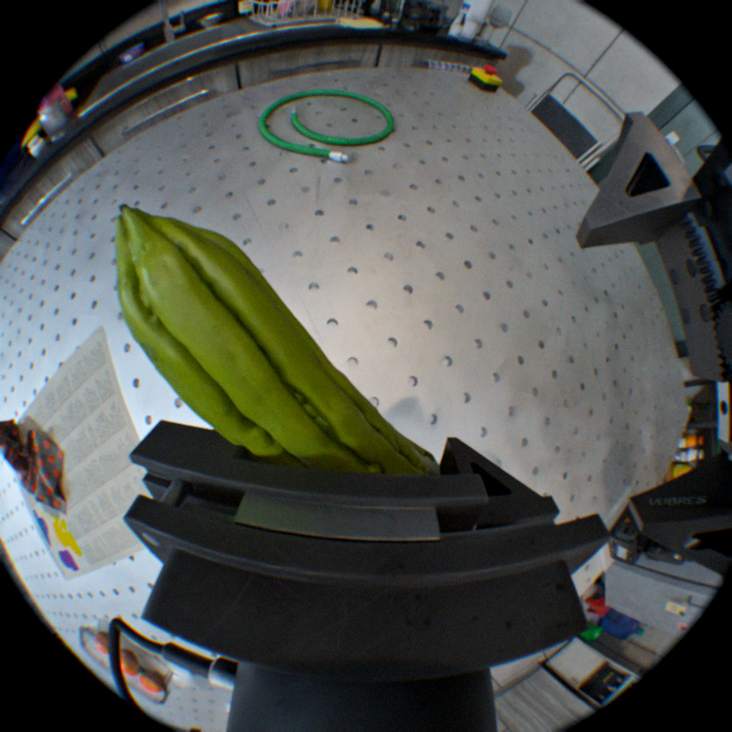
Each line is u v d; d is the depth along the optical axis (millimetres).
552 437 338
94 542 204
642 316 435
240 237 315
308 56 452
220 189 323
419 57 550
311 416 61
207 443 59
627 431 371
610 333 396
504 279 366
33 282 236
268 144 349
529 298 369
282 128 360
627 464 361
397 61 557
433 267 349
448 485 54
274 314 51
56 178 289
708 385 587
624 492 346
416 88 444
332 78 412
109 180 294
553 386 351
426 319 334
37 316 234
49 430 217
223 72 387
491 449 320
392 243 345
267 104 369
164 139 325
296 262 321
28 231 236
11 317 212
